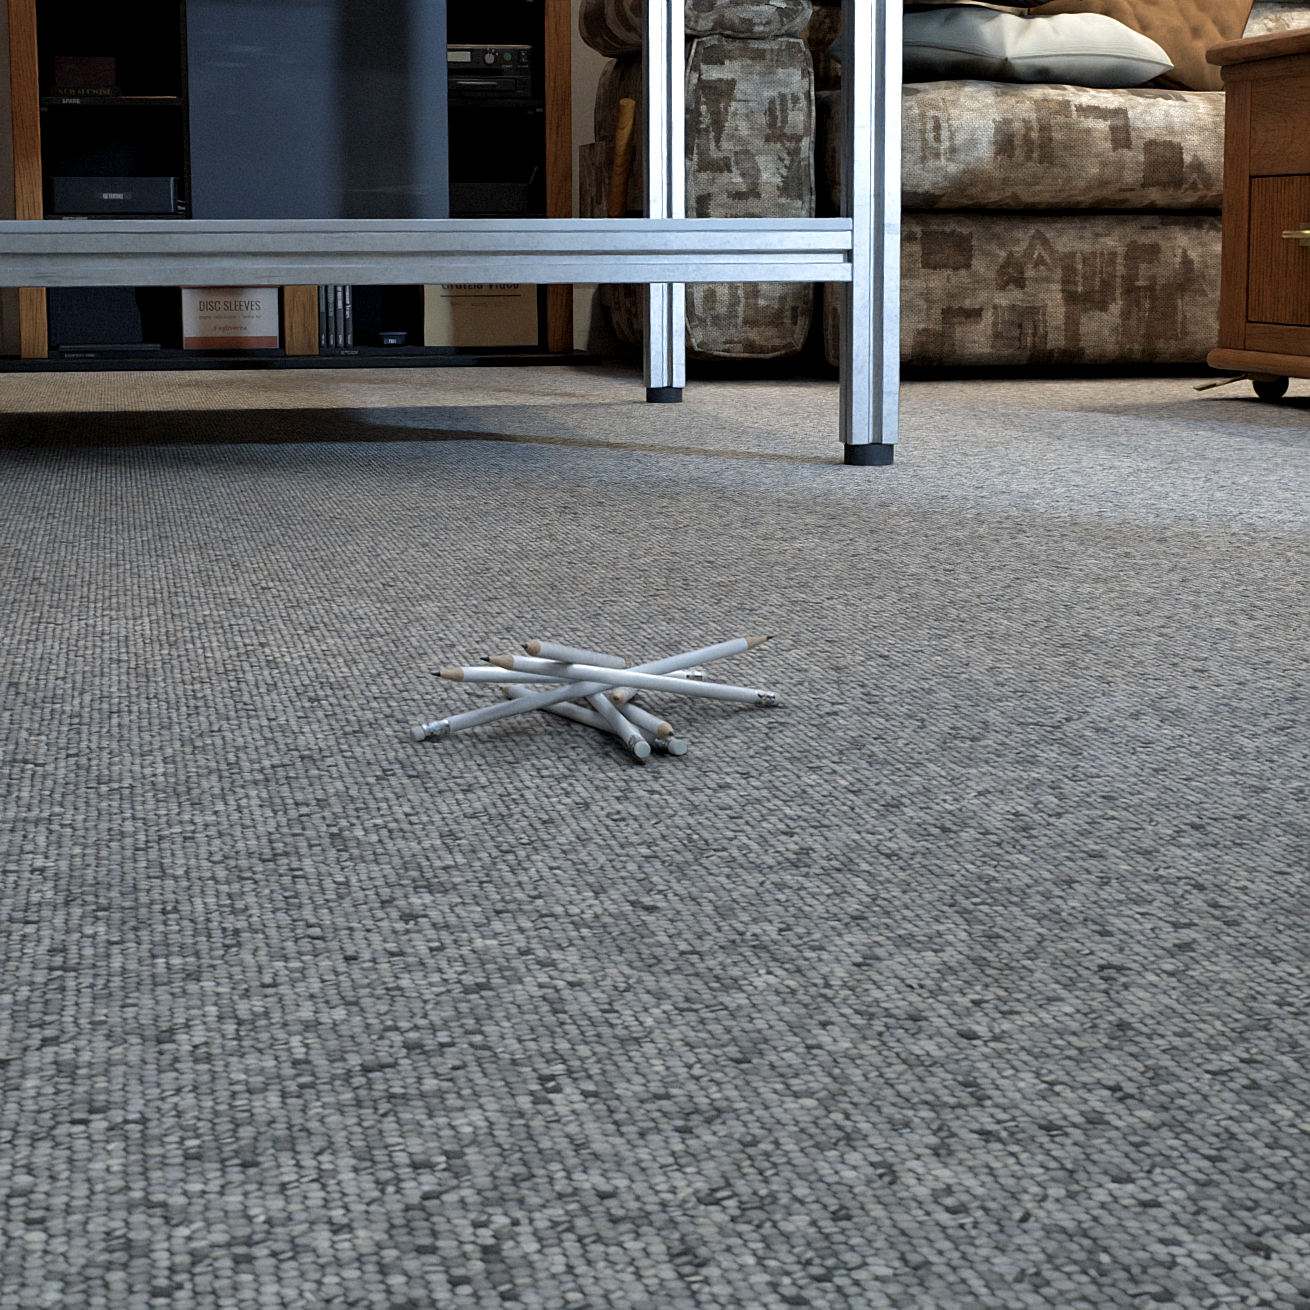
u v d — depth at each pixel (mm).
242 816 1102
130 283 2595
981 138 4191
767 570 1899
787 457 2856
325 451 2958
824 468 2721
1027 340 4294
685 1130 714
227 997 840
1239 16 4665
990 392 4004
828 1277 613
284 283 2621
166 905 956
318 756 1228
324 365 4780
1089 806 1115
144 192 4756
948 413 3543
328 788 1157
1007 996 838
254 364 4758
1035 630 1608
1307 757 1217
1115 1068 765
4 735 1282
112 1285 610
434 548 2040
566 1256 626
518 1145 703
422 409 3663
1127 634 1591
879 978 859
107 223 2584
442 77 3261
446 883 987
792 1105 734
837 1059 775
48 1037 799
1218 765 1199
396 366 4803
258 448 3003
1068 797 1133
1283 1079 755
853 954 887
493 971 869
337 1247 632
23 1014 823
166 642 1574
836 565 1927
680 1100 739
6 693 1400
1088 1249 629
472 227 2645
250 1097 743
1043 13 4604
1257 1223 645
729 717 1323
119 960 883
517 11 4992
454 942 904
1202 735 1271
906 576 1863
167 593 1789
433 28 3251
